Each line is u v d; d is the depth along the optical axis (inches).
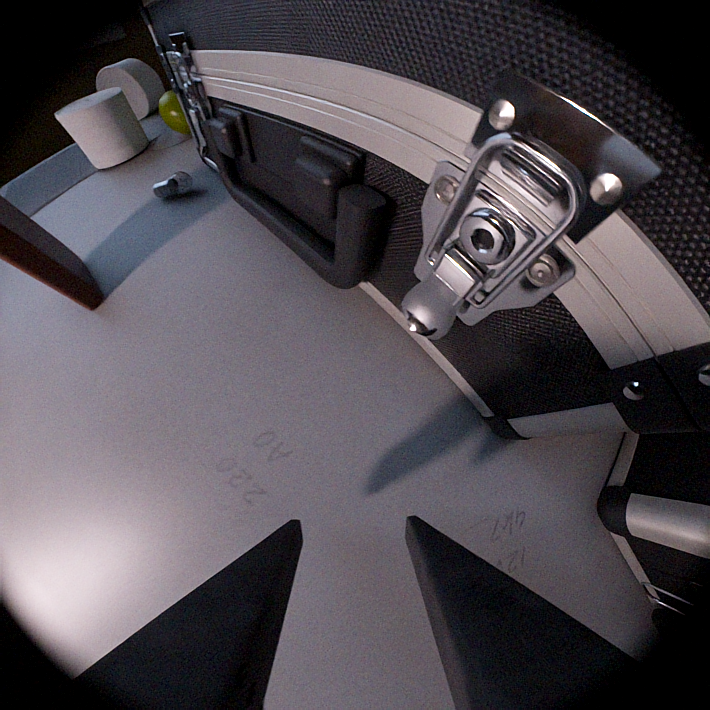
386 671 2.74
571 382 2.14
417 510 4.05
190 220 5.88
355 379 4.76
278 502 3.90
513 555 3.74
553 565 3.62
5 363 3.75
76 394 3.91
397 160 2.06
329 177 2.44
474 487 4.24
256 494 3.90
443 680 2.65
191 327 4.79
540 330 2.19
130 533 3.19
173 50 2.59
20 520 2.63
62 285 3.47
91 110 4.60
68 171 7.31
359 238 2.93
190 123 4.90
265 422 4.35
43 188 6.55
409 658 2.87
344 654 2.86
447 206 2.04
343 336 5.02
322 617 3.15
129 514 3.32
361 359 4.90
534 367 2.57
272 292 5.21
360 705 2.40
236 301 5.07
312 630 3.02
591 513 4.07
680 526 2.02
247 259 5.47
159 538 3.29
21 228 2.46
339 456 4.28
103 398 4.01
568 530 3.93
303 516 3.86
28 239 2.50
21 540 2.48
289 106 2.29
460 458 4.43
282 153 3.22
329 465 4.22
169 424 4.09
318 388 4.64
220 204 6.17
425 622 3.19
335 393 4.64
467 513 4.06
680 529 2.00
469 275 2.17
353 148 2.33
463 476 4.31
